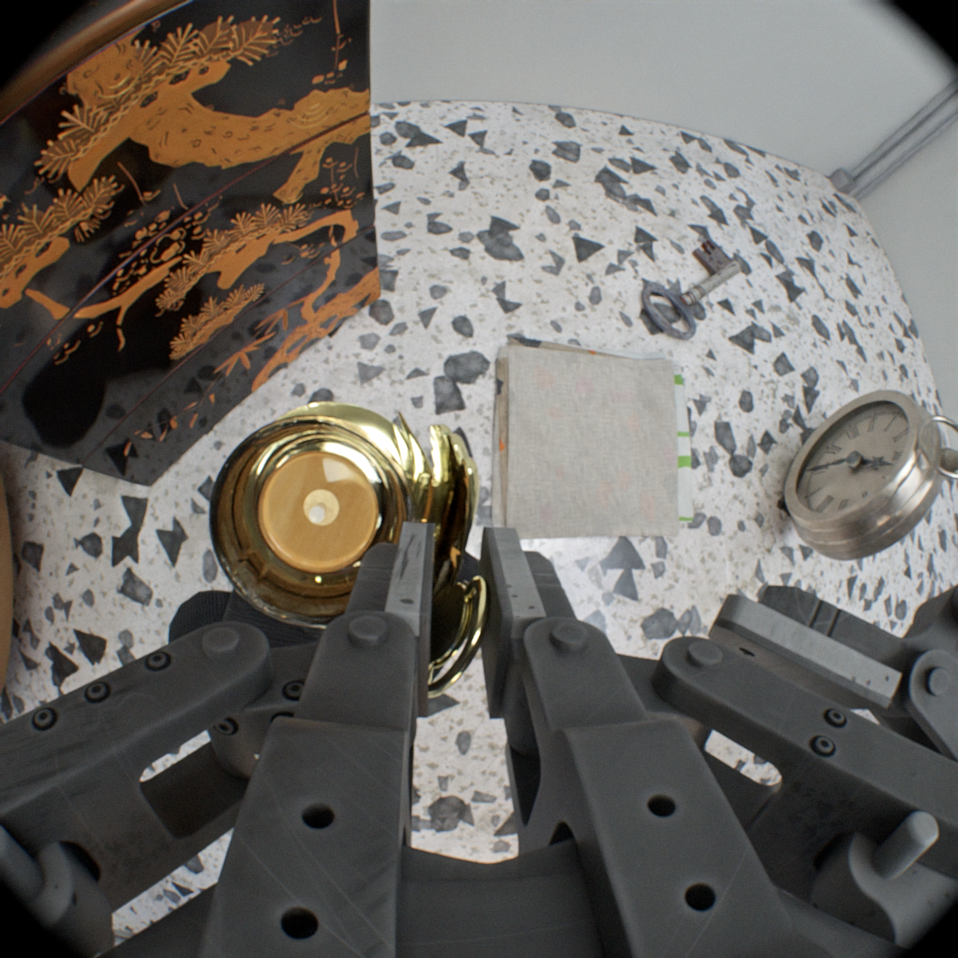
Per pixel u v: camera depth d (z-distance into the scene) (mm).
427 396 288
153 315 147
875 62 216
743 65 279
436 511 126
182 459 255
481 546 100
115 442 184
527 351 295
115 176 84
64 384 128
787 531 321
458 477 95
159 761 219
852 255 408
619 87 330
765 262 366
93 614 227
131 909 181
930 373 409
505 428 288
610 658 55
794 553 319
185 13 55
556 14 242
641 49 278
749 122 362
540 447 286
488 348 300
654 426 298
